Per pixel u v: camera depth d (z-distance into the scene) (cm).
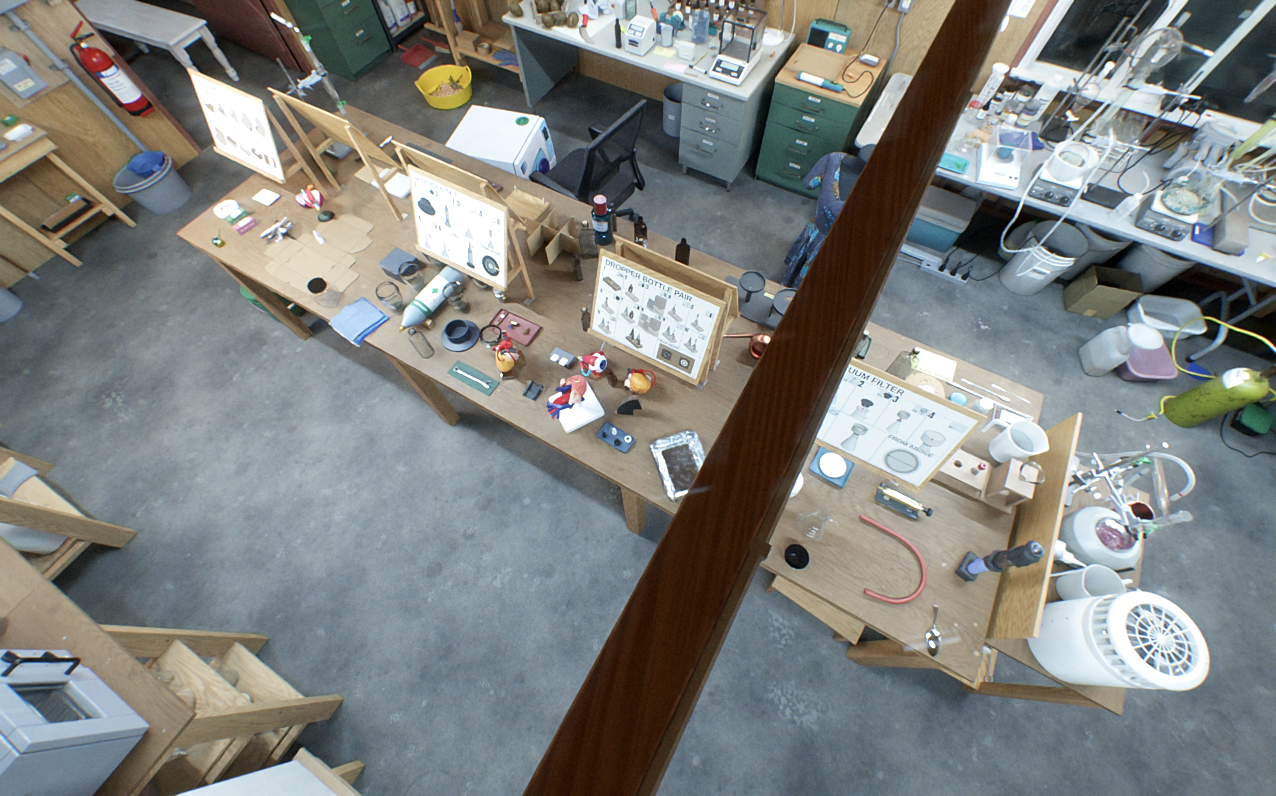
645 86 417.0
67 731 126.5
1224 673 227.4
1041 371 299.2
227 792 144.9
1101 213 256.4
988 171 264.9
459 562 253.9
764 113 354.2
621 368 202.6
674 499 177.4
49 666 144.9
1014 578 161.1
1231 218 242.6
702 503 24.9
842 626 217.5
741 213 361.3
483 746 218.7
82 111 332.6
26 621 160.8
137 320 325.4
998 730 218.8
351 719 223.9
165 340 318.0
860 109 310.7
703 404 194.7
